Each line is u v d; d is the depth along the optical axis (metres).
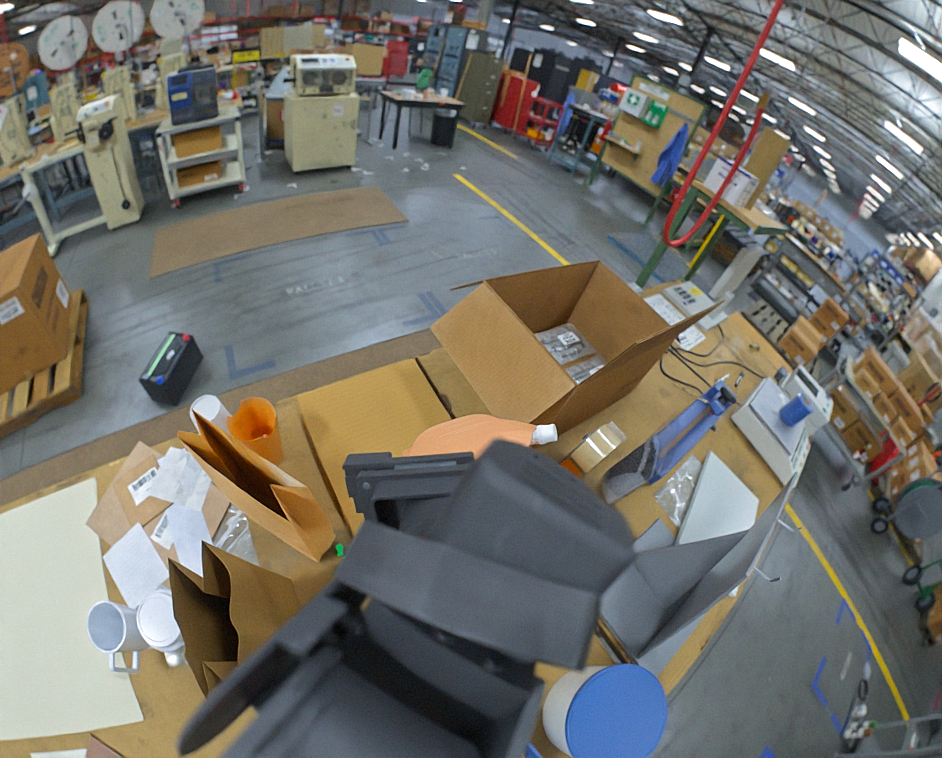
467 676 0.085
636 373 0.811
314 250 2.500
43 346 1.154
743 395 1.120
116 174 1.915
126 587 0.403
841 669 1.157
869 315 3.198
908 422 1.692
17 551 0.324
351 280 2.362
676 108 3.471
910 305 2.575
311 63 2.492
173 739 0.277
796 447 0.894
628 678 0.420
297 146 3.034
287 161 3.536
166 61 2.121
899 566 1.743
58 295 1.337
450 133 4.635
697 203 3.822
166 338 1.524
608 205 4.636
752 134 0.679
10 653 0.202
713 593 0.403
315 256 2.456
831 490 2.155
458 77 5.683
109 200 2.017
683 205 1.008
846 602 1.487
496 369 0.661
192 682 0.354
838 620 1.396
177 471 0.561
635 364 0.729
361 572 0.096
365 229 2.812
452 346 0.708
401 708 0.075
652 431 0.906
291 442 0.674
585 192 4.753
